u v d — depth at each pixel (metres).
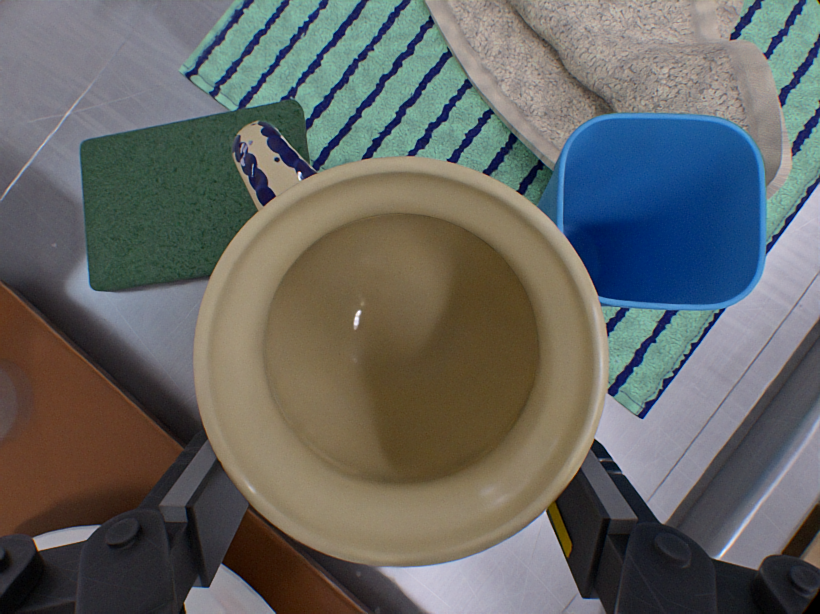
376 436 0.151
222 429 0.084
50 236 0.253
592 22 0.206
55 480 0.236
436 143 0.231
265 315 0.098
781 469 0.183
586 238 0.215
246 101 0.244
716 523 0.189
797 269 0.212
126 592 0.056
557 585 0.209
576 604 0.208
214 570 0.080
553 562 0.210
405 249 0.165
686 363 0.213
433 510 0.091
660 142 0.135
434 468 0.122
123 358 0.241
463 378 0.165
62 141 0.258
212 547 0.079
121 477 0.233
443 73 0.234
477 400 0.154
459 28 0.231
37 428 0.240
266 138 0.101
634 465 0.211
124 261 0.236
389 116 0.235
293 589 0.219
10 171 0.260
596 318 0.079
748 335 0.211
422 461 0.132
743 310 0.213
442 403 0.163
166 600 0.055
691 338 0.210
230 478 0.083
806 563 0.060
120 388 0.223
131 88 0.257
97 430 0.237
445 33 0.232
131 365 0.241
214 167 0.233
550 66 0.225
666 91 0.180
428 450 0.141
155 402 0.237
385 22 0.240
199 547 0.075
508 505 0.086
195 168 0.234
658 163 0.147
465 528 0.086
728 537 0.182
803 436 0.183
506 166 0.226
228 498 0.087
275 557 0.221
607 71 0.195
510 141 0.227
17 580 0.057
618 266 0.194
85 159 0.243
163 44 0.257
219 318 0.085
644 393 0.210
